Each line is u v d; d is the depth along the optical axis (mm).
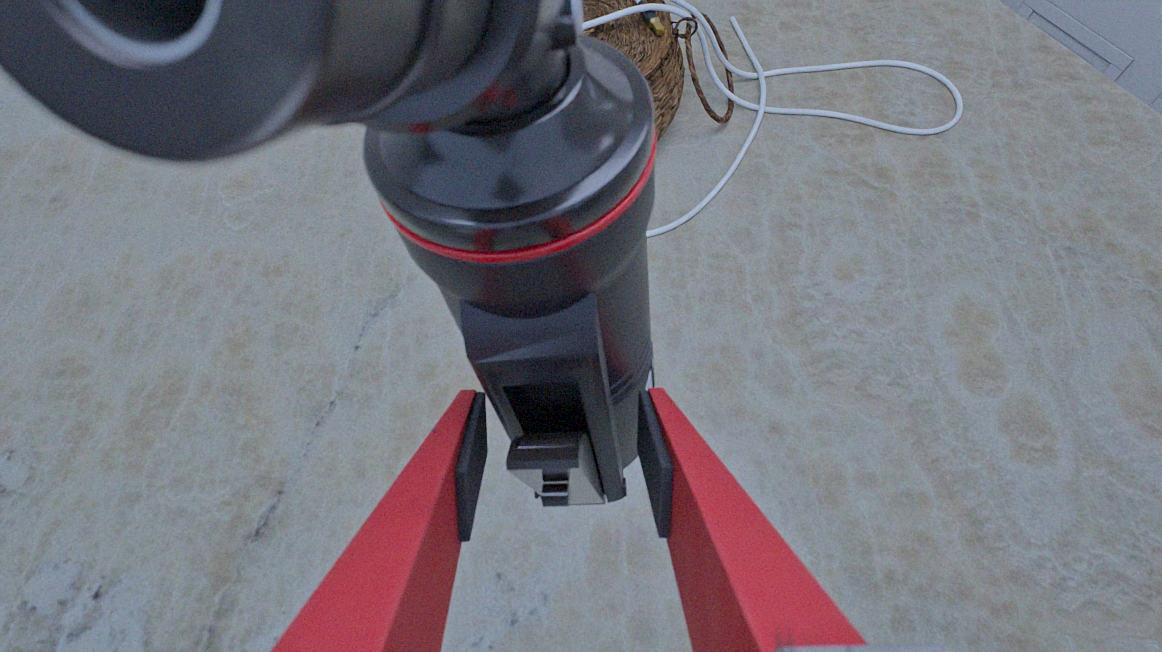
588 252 90
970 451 468
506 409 119
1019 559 432
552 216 81
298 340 506
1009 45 687
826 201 581
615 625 410
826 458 465
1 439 465
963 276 543
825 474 459
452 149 82
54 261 540
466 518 110
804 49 681
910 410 483
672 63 557
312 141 609
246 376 491
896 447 469
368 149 92
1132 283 541
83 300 522
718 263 546
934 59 675
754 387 491
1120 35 1089
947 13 712
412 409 479
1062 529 442
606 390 117
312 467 457
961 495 453
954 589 423
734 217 571
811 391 490
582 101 83
